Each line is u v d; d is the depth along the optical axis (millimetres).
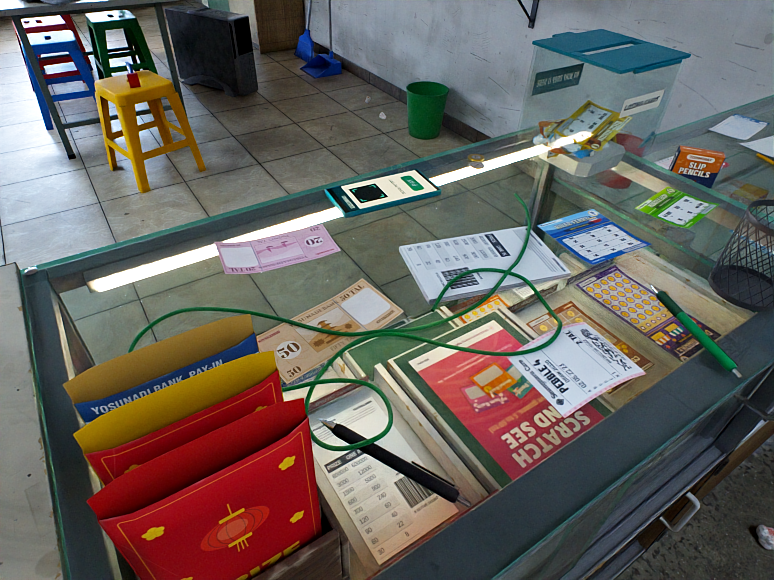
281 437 236
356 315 533
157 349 247
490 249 620
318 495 300
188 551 228
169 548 219
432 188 727
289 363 479
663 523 1010
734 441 849
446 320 527
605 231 669
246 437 222
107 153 2559
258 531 253
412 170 768
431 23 2960
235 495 224
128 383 249
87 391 236
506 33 2521
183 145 2503
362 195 707
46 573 336
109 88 2271
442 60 2987
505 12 2483
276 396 258
